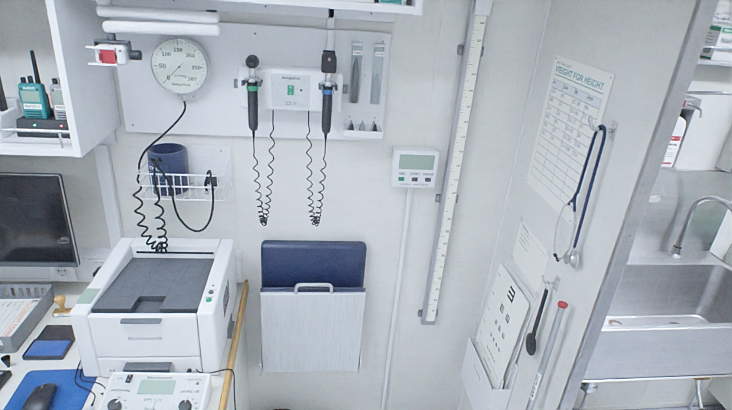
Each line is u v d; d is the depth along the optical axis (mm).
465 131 1538
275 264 1660
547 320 1391
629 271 1761
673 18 928
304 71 1359
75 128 1161
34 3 1281
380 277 1793
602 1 1158
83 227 1581
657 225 1807
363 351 1944
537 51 1480
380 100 1482
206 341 1269
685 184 1740
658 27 968
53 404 1196
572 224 1273
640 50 1021
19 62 1341
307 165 1498
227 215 1617
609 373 1518
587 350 1213
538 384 1342
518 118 1574
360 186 1622
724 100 1623
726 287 1774
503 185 1677
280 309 1641
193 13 1142
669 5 938
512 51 1476
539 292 1443
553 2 1394
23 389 1229
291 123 1484
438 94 1511
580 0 1254
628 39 1061
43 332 1423
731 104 1633
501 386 1594
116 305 1240
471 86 1475
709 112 1637
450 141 1554
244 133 1482
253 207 1614
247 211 1618
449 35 1435
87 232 1590
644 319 1825
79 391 1239
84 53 1192
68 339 1390
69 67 1118
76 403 1205
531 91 1524
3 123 1216
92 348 1242
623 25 1079
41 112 1243
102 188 1502
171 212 1591
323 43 1391
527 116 1548
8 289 1527
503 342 1598
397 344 1948
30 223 1369
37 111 1240
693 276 1803
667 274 1786
